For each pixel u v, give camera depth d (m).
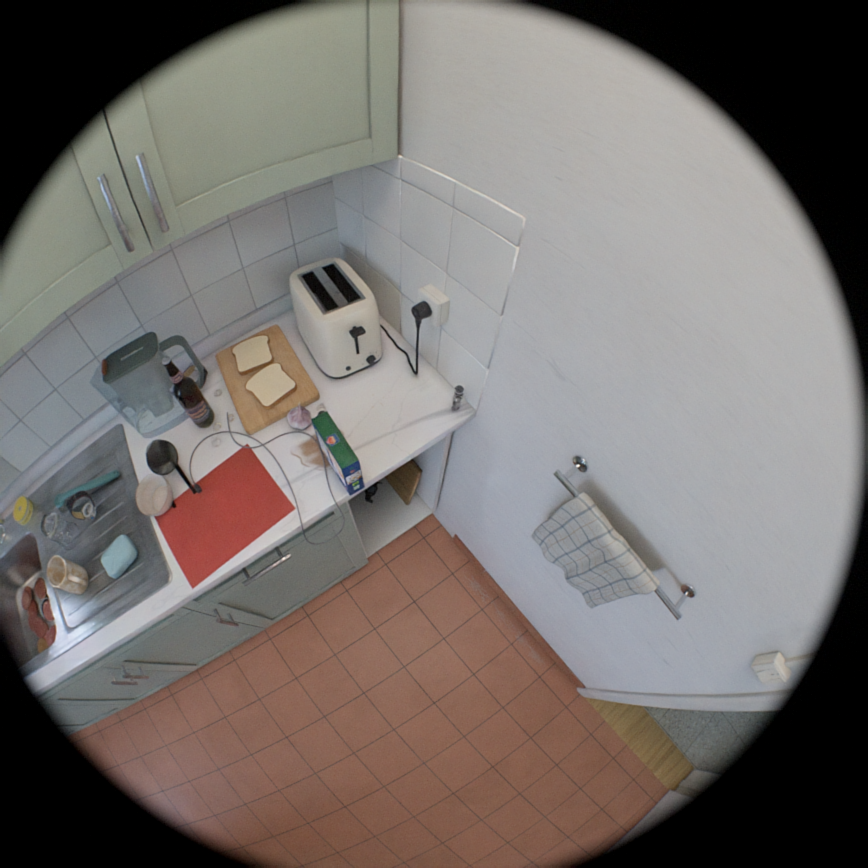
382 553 1.686
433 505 1.579
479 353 0.810
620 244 0.407
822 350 0.234
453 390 0.982
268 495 0.838
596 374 0.574
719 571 0.506
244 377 0.970
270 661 1.429
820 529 0.300
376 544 1.566
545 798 1.119
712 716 1.215
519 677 1.421
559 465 0.788
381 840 1.025
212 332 1.006
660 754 1.159
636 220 0.366
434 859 0.970
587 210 0.416
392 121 0.544
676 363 0.433
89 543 0.749
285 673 1.409
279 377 0.953
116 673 0.829
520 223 0.517
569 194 0.421
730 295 0.314
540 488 0.899
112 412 0.914
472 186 0.549
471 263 0.665
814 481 0.296
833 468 0.264
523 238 0.538
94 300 0.676
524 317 0.644
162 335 0.894
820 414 0.264
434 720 1.333
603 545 0.658
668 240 0.346
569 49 0.259
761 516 0.394
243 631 1.245
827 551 0.292
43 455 0.806
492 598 1.594
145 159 0.332
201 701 1.301
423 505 1.652
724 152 0.218
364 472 0.871
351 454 0.745
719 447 0.426
